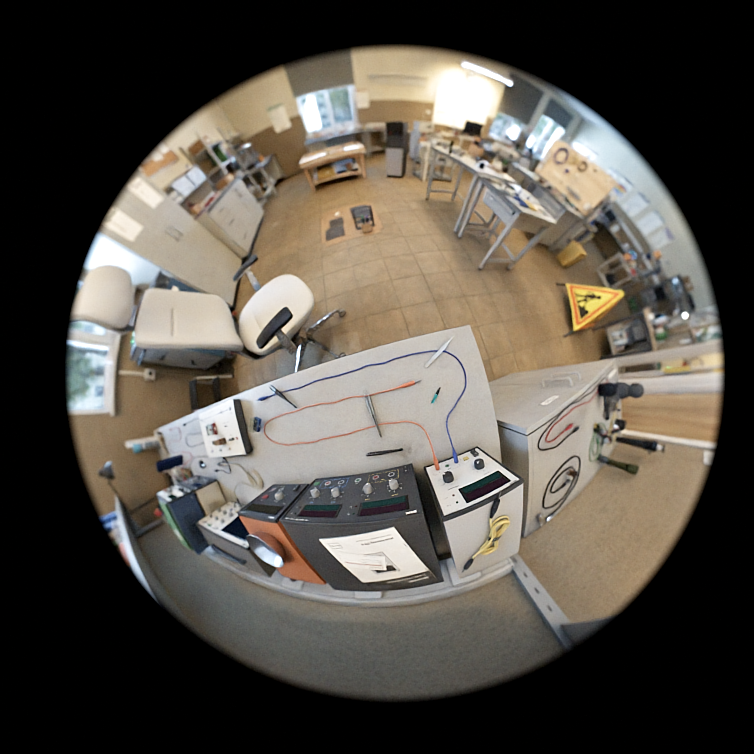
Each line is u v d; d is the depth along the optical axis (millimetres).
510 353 1134
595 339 1167
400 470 289
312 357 1129
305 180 1538
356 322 1155
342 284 1193
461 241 1259
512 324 1161
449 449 317
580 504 189
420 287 1187
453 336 333
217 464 288
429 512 300
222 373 1117
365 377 333
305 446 317
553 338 1155
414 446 319
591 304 804
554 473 238
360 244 1245
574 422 251
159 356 381
